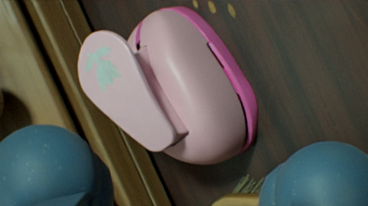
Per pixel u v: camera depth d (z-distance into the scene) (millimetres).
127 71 240
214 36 275
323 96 257
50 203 93
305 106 263
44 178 95
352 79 249
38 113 277
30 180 95
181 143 254
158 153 312
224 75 265
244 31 270
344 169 98
